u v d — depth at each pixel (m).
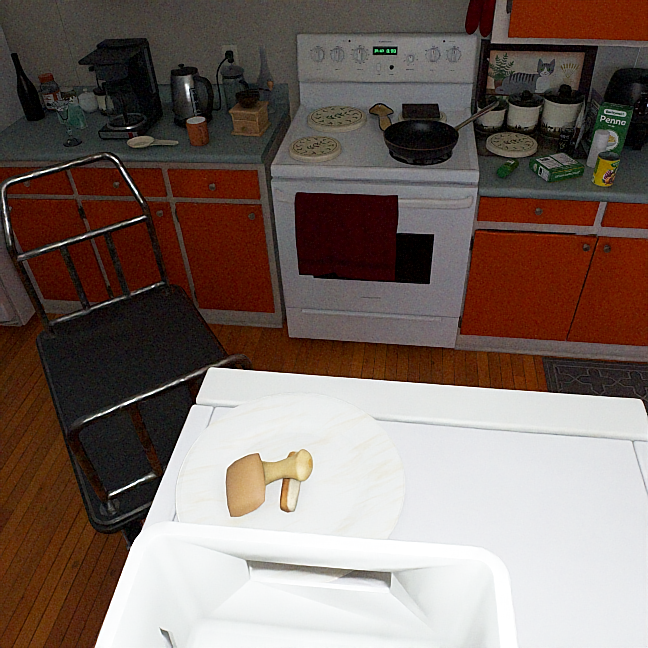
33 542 1.995
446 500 0.483
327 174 2.087
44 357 2.295
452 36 2.302
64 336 2.387
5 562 1.940
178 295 2.564
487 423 0.547
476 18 1.944
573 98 2.232
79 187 2.440
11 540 2.003
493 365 2.554
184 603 0.388
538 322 2.472
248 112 2.292
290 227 2.242
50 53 2.639
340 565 0.339
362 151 2.185
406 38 2.331
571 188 2.036
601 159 1.991
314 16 2.378
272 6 2.375
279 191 2.125
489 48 2.340
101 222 2.548
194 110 2.404
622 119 2.101
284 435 0.533
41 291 2.893
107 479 1.843
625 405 0.553
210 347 2.297
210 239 2.523
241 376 0.608
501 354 2.603
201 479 0.492
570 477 0.494
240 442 0.525
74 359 2.278
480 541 0.454
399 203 2.045
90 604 1.822
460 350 2.635
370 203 2.054
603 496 0.478
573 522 0.461
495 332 2.545
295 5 2.360
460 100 2.452
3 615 1.800
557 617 0.406
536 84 2.396
